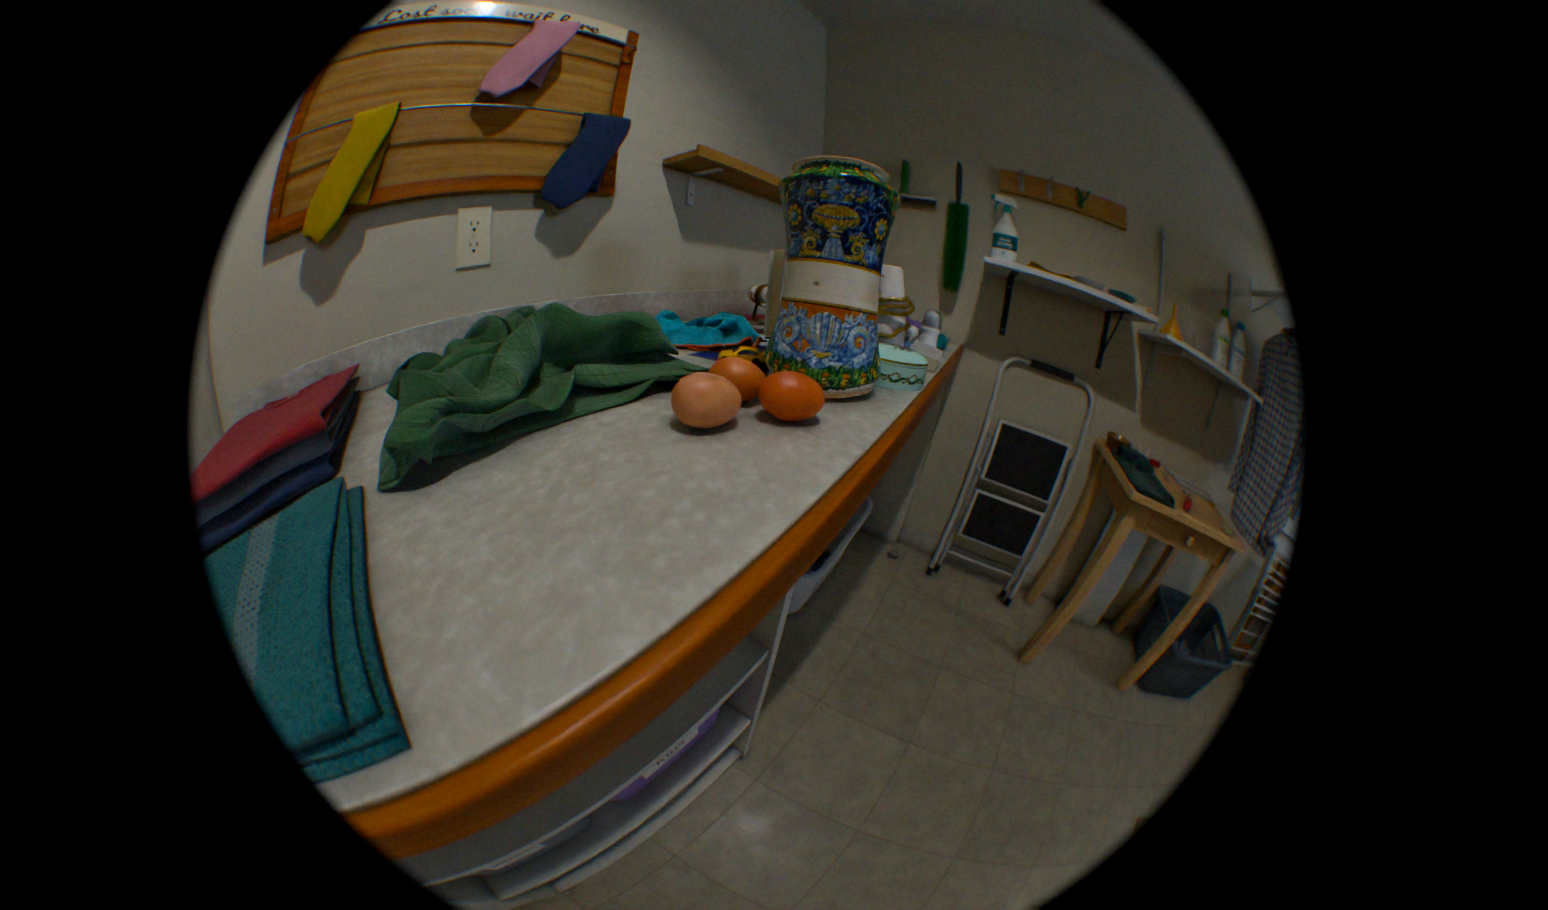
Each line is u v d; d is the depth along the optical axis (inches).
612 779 7.92
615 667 3.96
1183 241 13.88
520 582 4.94
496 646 3.69
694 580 5.65
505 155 15.12
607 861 10.92
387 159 8.24
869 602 45.54
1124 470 23.29
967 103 27.89
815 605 45.22
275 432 3.41
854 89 36.53
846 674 34.85
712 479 8.61
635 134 22.54
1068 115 18.60
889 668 35.13
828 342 13.56
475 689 2.93
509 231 18.63
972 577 48.71
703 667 5.01
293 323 7.01
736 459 9.60
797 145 39.58
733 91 27.51
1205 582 11.78
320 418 5.02
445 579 4.47
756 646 14.79
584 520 6.73
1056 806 9.95
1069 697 23.61
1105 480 28.98
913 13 21.51
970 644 36.68
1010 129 26.13
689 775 14.91
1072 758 14.98
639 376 14.19
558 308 13.35
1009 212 30.28
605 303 26.96
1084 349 31.60
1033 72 17.85
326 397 5.96
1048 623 29.52
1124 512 21.48
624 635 4.45
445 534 5.46
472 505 6.49
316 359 9.15
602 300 26.62
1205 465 18.63
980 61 22.21
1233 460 13.41
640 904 7.64
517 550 5.60
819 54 34.19
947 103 29.72
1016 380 39.61
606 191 22.54
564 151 18.41
